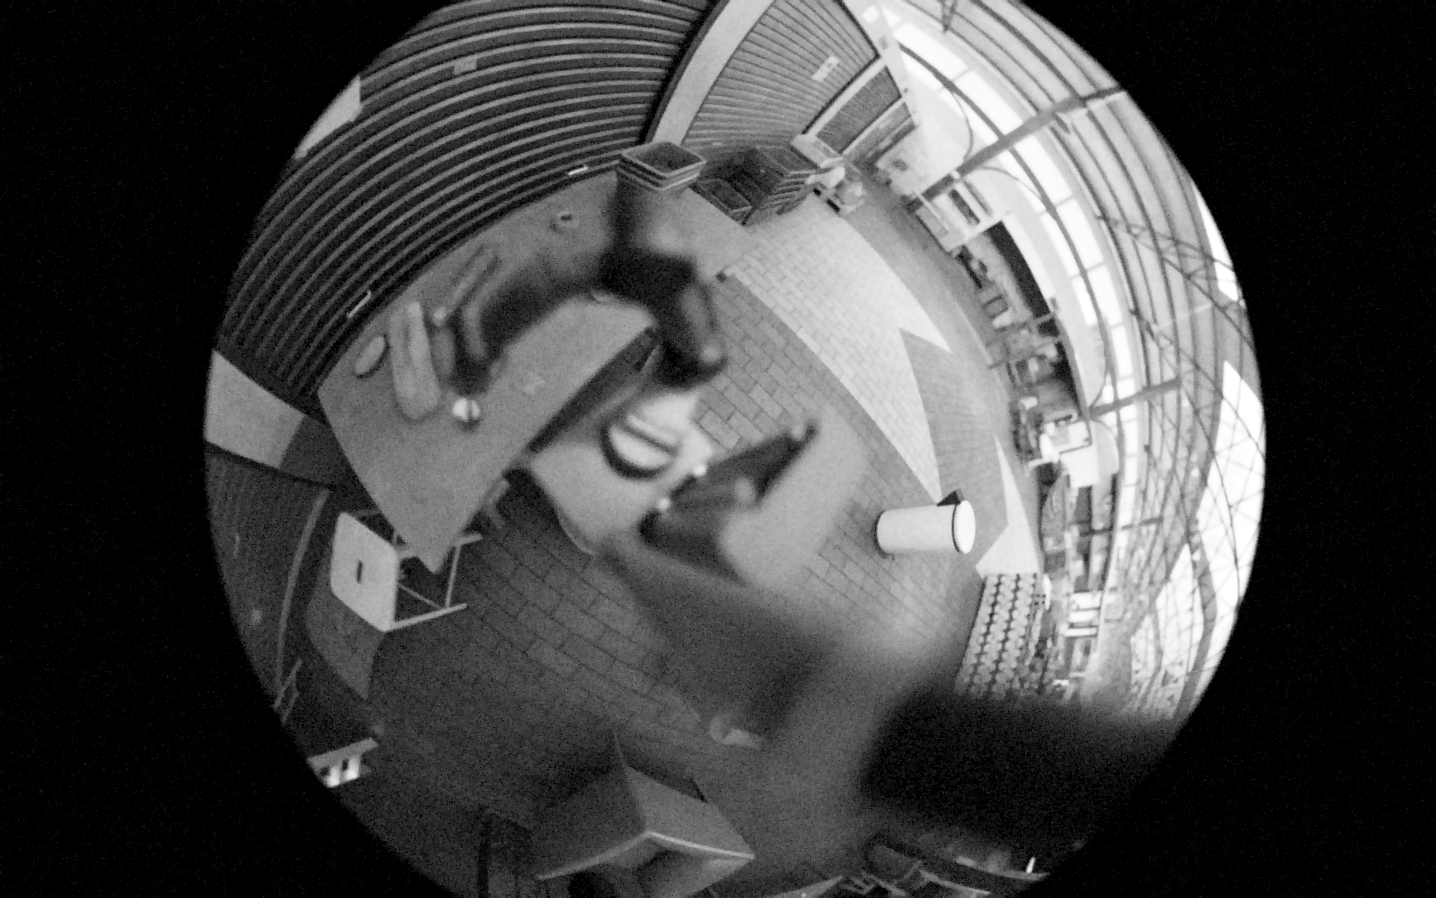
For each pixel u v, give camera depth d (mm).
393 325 397
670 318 304
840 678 51
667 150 816
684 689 983
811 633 67
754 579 237
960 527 1538
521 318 227
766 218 2421
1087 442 4240
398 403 445
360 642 465
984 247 7725
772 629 76
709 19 355
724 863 436
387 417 423
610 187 861
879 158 5594
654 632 132
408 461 445
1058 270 6493
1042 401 8967
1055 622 3663
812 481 287
